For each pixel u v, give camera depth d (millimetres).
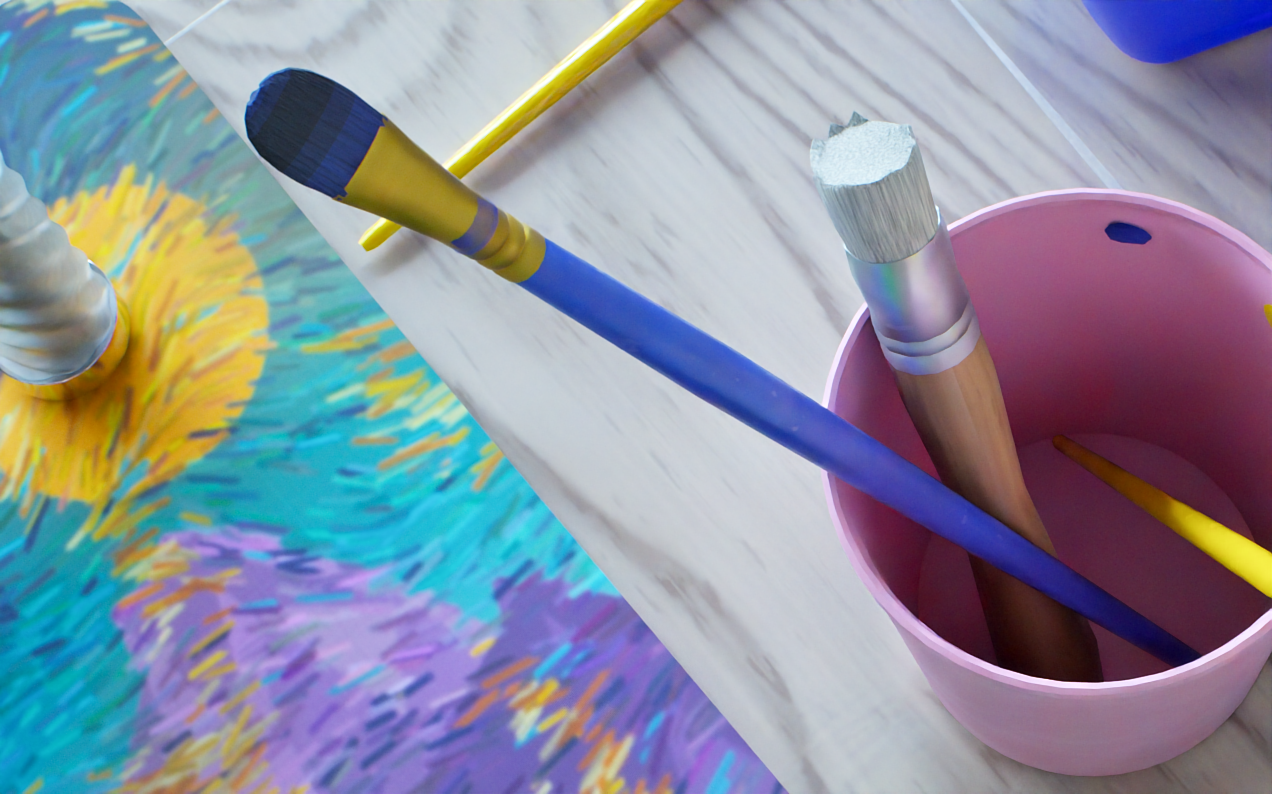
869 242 461
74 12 601
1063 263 511
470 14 603
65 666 573
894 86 599
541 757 569
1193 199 593
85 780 569
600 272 430
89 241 591
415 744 570
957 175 595
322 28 603
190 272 589
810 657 575
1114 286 519
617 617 574
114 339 577
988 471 504
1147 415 568
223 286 589
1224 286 504
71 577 577
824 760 571
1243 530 577
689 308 590
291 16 603
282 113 384
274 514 579
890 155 455
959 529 498
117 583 576
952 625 573
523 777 568
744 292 590
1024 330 532
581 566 576
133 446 582
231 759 569
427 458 581
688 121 598
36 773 569
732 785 568
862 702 573
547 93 593
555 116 598
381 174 397
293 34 603
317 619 575
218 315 587
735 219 593
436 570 576
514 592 575
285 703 571
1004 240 498
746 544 580
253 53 602
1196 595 574
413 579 576
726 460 583
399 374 584
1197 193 593
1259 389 526
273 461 581
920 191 459
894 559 545
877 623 576
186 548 578
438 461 581
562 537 577
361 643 574
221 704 571
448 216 406
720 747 569
